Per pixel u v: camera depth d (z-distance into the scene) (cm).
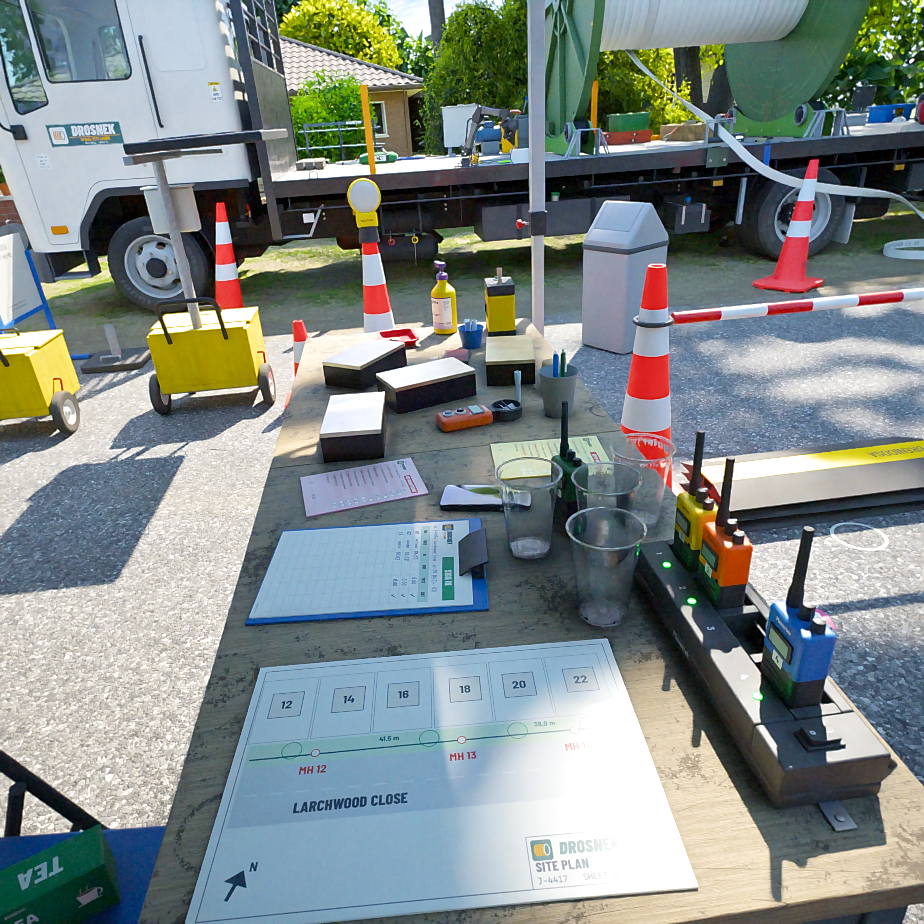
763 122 665.8
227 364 356.1
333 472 126.1
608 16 576.0
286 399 372.4
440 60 1122.0
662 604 83.4
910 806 61.2
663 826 60.4
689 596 80.3
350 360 166.3
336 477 124.2
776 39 632.7
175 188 324.2
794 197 610.6
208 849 61.1
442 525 106.7
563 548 100.1
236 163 527.2
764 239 600.3
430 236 606.2
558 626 84.9
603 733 69.7
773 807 61.7
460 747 69.2
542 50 187.8
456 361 160.7
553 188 627.0
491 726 71.3
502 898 55.7
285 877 58.4
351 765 68.0
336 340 205.6
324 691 77.2
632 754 67.2
